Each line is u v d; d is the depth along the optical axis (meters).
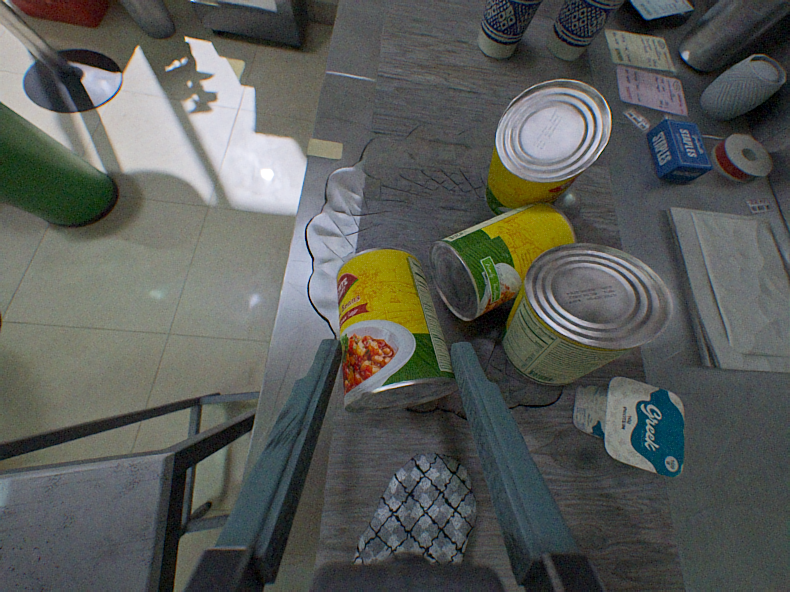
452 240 0.202
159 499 0.246
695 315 0.283
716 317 0.281
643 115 0.366
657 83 0.387
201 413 0.865
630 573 0.214
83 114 1.224
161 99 1.294
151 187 1.168
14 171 0.834
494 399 0.113
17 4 1.286
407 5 0.367
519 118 0.192
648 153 0.347
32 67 1.249
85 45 1.325
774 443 0.260
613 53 0.393
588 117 0.180
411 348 0.144
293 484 0.082
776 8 0.330
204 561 0.061
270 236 1.172
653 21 0.428
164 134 1.245
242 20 1.336
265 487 0.078
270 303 1.095
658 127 0.339
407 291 0.168
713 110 0.373
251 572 0.064
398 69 0.333
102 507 0.239
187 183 1.193
